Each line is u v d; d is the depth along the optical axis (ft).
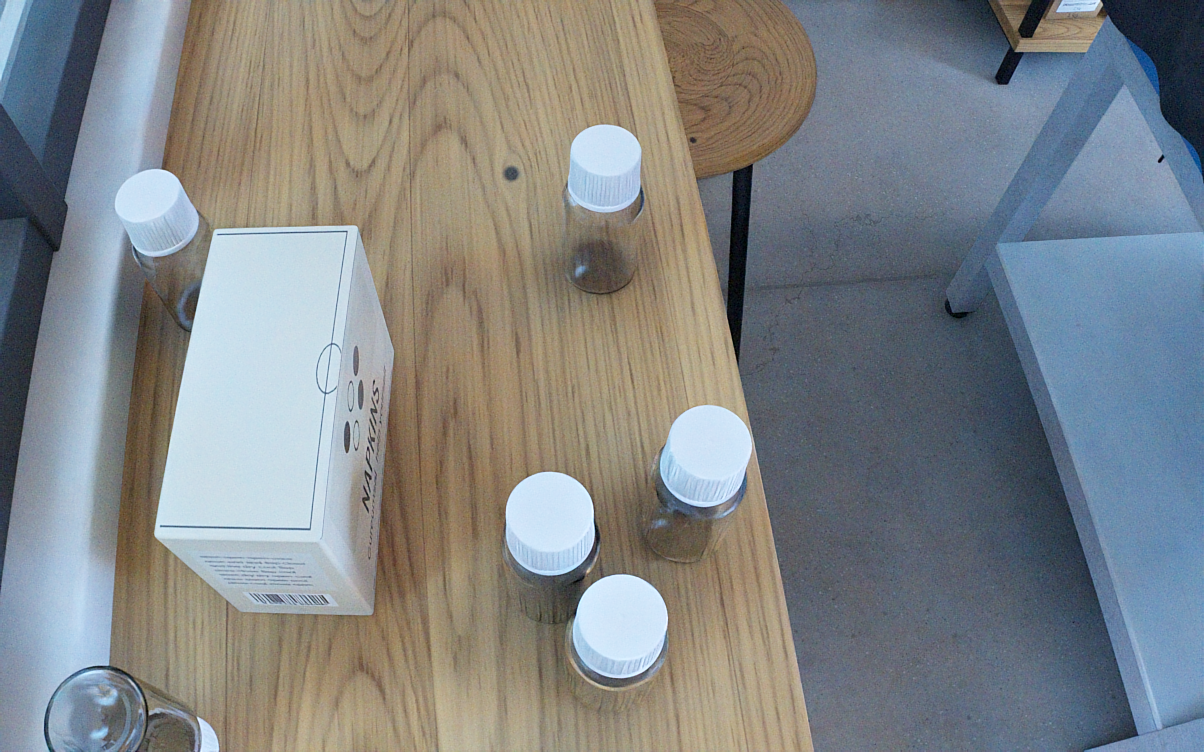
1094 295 4.744
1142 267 4.844
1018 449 5.183
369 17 1.858
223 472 1.055
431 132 1.717
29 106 1.479
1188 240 4.948
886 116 6.290
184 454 1.063
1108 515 4.183
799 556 4.871
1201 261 4.885
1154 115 3.463
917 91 6.418
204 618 1.303
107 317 1.409
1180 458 4.328
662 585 1.351
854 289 5.628
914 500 5.028
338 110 1.739
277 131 1.713
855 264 5.712
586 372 1.501
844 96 6.358
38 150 1.435
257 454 1.067
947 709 4.522
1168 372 4.548
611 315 1.550
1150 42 3.344
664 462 1.177
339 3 1.877
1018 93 6.470
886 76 6.471
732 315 4.180
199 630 1.295
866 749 4.430
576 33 1.848
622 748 1.246
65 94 1.520
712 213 5.845
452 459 1.428
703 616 1.332
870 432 5.203
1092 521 4.213
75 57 1.564
